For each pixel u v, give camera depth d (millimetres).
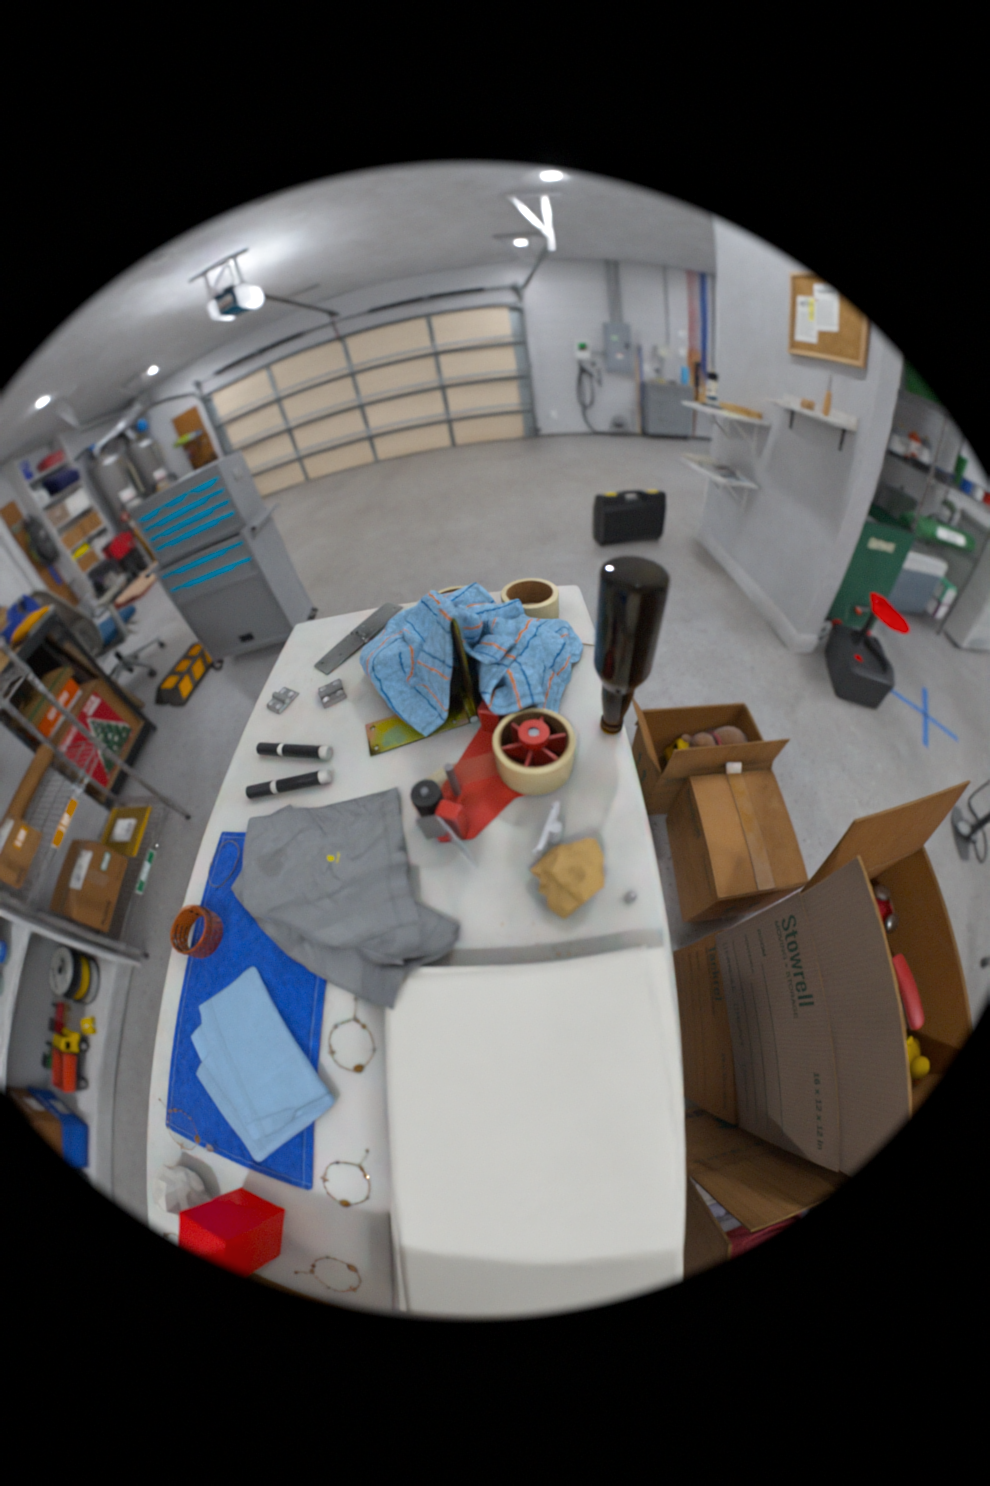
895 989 181
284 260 1527
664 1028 251
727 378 1268
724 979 578
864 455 705
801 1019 333
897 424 844
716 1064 535
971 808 775
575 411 4426
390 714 570
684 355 3407
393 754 523
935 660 1265
